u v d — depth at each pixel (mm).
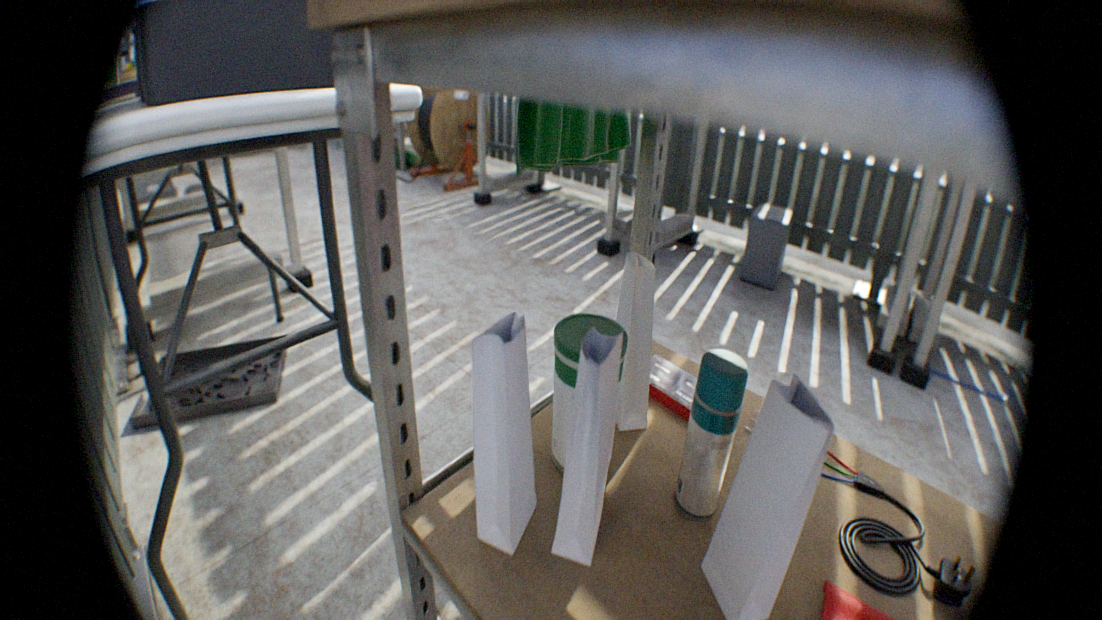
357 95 390
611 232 2384
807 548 572
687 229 2503
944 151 124
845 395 1437
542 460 692
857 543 576
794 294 2129
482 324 1706
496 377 496
